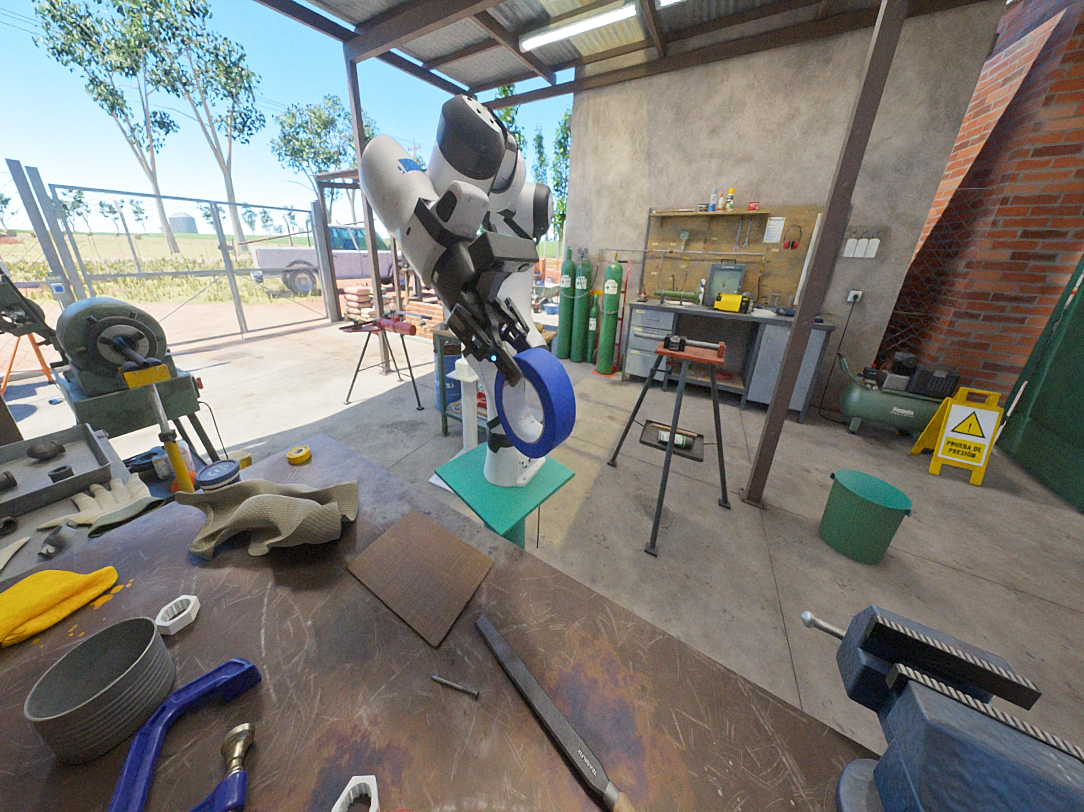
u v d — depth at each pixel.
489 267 0.348
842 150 1.608
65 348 1.313
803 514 2.108
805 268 3.311
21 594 0.524
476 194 0.386
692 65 3.400
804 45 2.966
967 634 1.462
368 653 0.475
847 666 0.417
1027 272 2.635
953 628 1.484
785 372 1.920
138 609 0.522
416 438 2.795
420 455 2.573
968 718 0.297
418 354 4.893
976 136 2.999
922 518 2.105
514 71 4.198
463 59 3.904
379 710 0.418
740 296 3.356
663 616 1.496
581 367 4.570
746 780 0.372
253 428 2.867
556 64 4.005
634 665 0.471
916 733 0.303
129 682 0.383
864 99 1.504
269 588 0.560
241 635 0.492
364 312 6.333
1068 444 2.357
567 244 4.624
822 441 2.940
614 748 0.393
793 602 1.573
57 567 0.584
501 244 0.348
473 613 0.531
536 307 8.156
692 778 0.372
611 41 3.522
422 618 0.519
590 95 3.995
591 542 1.860
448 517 0.716
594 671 0.463
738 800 0.357
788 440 2.939
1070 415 2.375
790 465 2.592
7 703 0.414
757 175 3.360
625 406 3.479
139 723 0.396
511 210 0.809
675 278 3.974
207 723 0.403
